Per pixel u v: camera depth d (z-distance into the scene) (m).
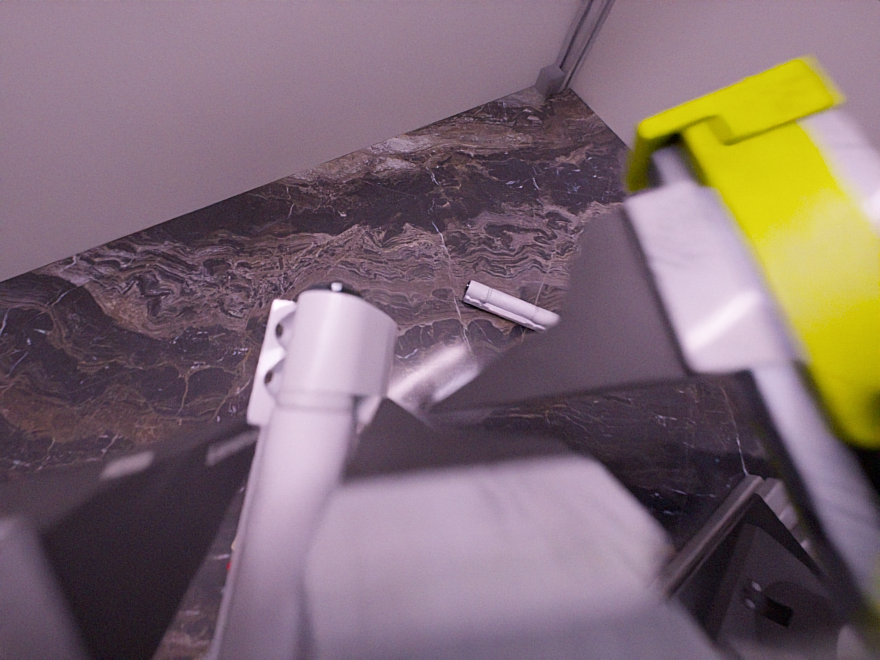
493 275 0.471
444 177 0.522
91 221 0.381
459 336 0.432
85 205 0.363
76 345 0.368
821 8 0.355
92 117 0.303
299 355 0.080
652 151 0.082
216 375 0.376
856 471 0.055
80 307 0.383
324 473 0.075
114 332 0.378
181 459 0.061
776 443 0.059
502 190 0.529
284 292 0.421
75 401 0.349
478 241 0.488
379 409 0.084
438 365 0.414
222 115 0.364
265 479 0.073
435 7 0.396
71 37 0.256
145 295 0.397
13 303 0.375
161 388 0.364
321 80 0.393
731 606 0.308
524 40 0.520
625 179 0.093
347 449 0.084
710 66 0.454
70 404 0.347
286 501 0.070
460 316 0.442
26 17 0.236
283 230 0.452
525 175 0.547
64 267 0.396
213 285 0.412
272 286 0.422
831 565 0.052
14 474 0.321
